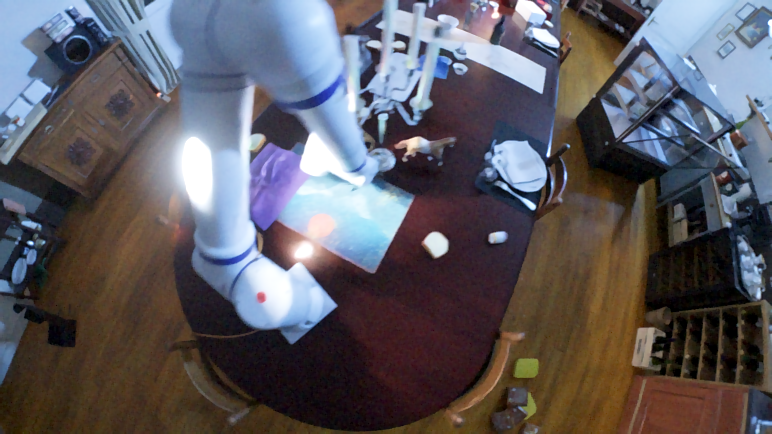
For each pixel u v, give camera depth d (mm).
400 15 1536
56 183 1482
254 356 756
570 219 1822
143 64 1837
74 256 1510
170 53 2250
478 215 977
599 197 1919
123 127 1745
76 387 1086
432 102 1191
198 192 433
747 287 752
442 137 1110
